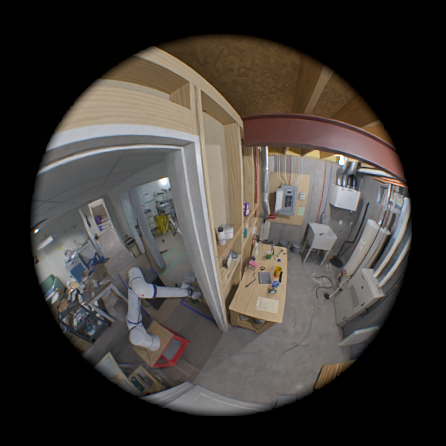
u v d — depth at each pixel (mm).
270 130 504
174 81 122
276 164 1985
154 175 972
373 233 644
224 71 219
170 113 147
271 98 430
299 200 2067
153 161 767
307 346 651
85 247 1703
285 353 689
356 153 267
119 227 3236
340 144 314
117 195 2139
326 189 1654
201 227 332
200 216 314
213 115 376
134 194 1613
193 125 215
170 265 2495
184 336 1081
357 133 192
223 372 601
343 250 1844
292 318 1139
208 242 349
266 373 501
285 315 1222
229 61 147
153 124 129
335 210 1698
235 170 620
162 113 133
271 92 361
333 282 1400
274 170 2067
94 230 4014
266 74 207
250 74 229
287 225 2470
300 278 1775
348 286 844
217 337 1087
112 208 2881
